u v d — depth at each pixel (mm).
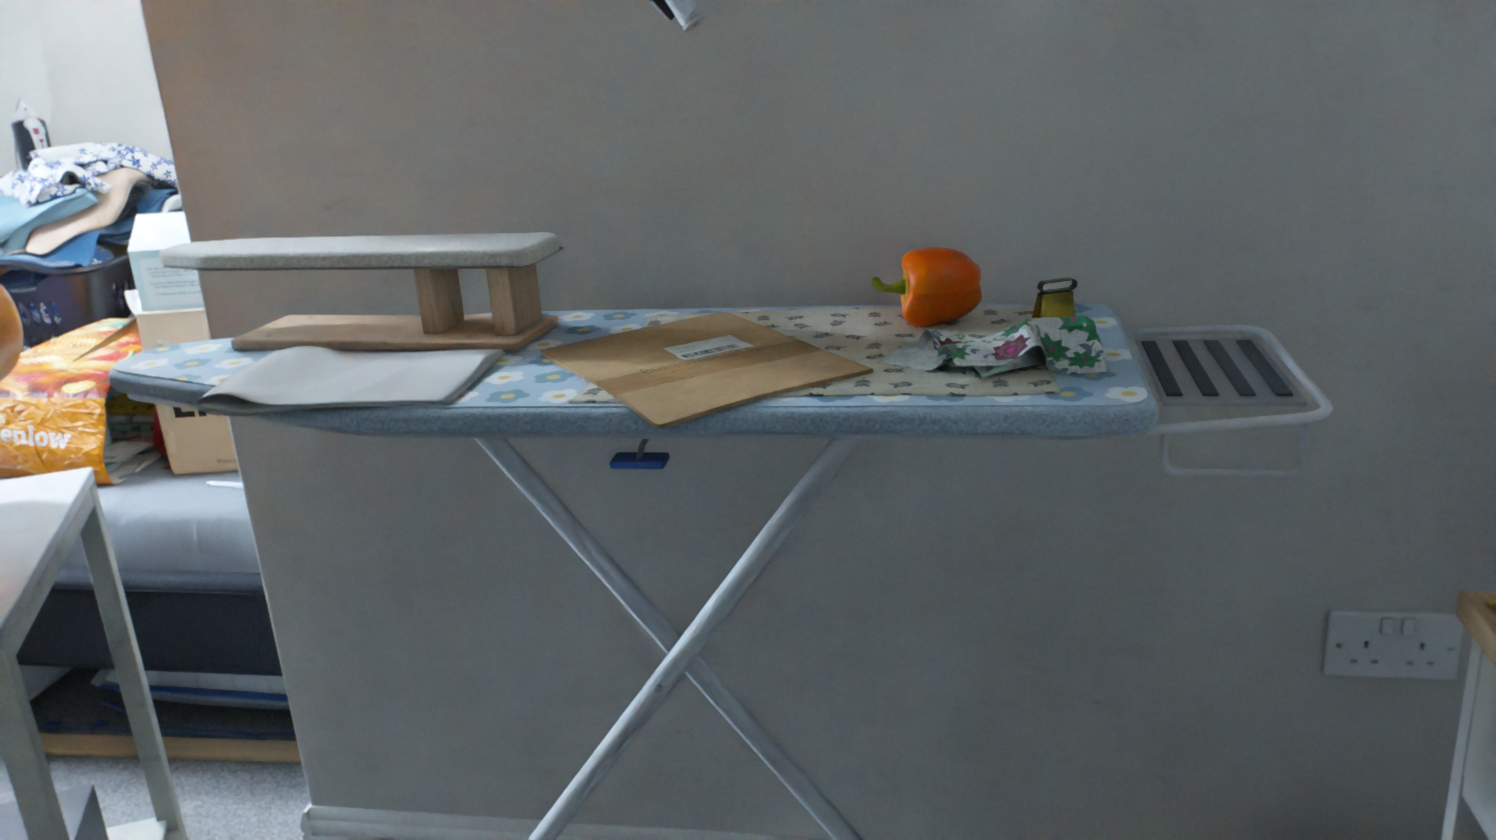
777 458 1459
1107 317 1219
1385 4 1186
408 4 1351
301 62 1395
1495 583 1360
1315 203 1258
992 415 981
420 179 1418
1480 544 1348
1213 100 1242
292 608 1658
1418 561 1366
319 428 1136
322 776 1749
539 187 1396
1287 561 1393
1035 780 1547
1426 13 1182
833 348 1169
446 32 1355
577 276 1425
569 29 1330
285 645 1681
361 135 1412
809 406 1013
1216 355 1140
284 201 1457
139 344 2396
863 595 1501
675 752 1628
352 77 1391
